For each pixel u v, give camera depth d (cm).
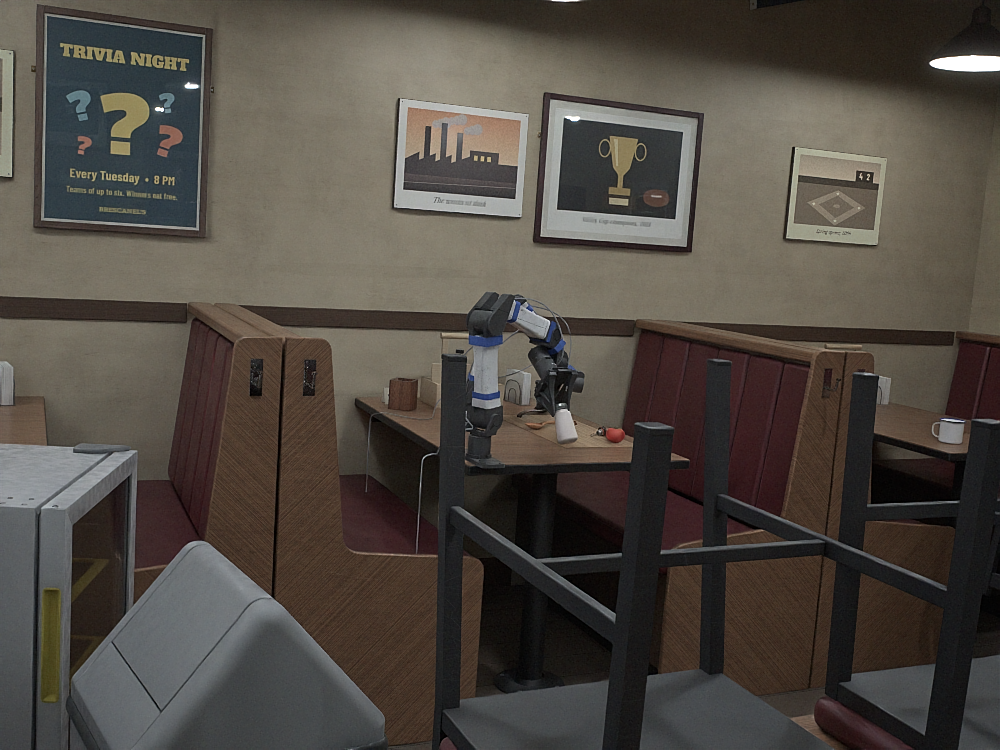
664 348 405.6
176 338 354.7
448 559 121.4
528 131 395.2
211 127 349.7
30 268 333.9
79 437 346.8
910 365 487.5
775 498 337.1
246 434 254.9
